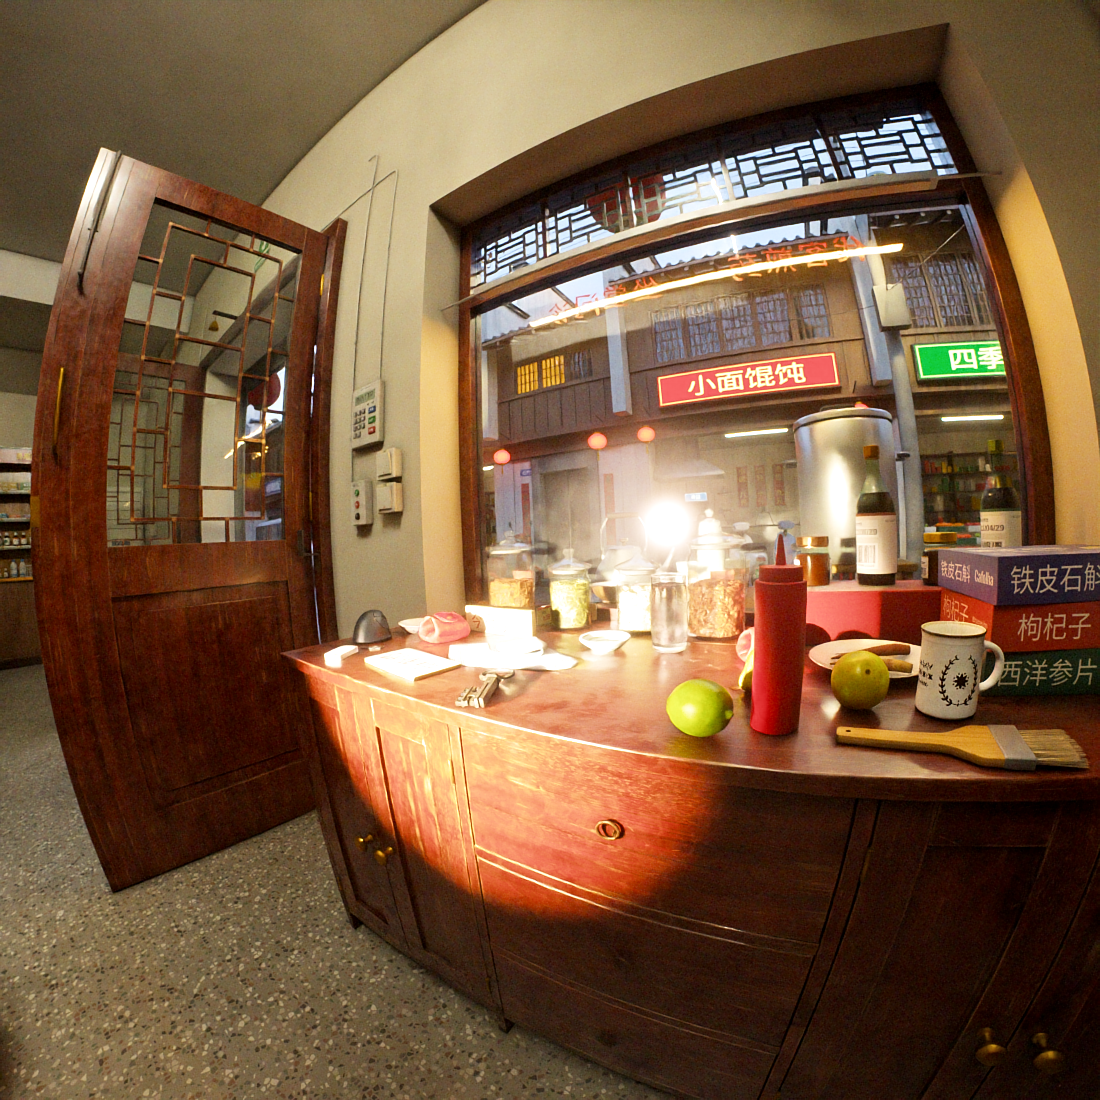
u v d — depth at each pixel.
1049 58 0.298
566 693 0.572
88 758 0.723
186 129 1.243
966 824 0.244
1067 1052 0.146
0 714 1.449
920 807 0.268
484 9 1.008
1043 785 0.202
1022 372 0.552
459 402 1.285
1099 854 0.172
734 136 0.810
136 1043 0.353
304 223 1.596
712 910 0.366
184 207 0.895
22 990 0.339
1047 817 0.204
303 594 1.371
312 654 0.781
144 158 1.295
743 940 0.346
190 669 1.021
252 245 1.131
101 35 0.656
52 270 1.670
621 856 0.421
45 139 0.917
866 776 0.287
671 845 0.391
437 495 1.213
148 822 0.824
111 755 0.779
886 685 0.386
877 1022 0.262
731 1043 0.342
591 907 0.444
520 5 0.921
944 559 0.499
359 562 1.325
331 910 0.852
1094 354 0.383
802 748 0.355
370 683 0.619
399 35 1.103
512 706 0.531
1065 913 0.178
